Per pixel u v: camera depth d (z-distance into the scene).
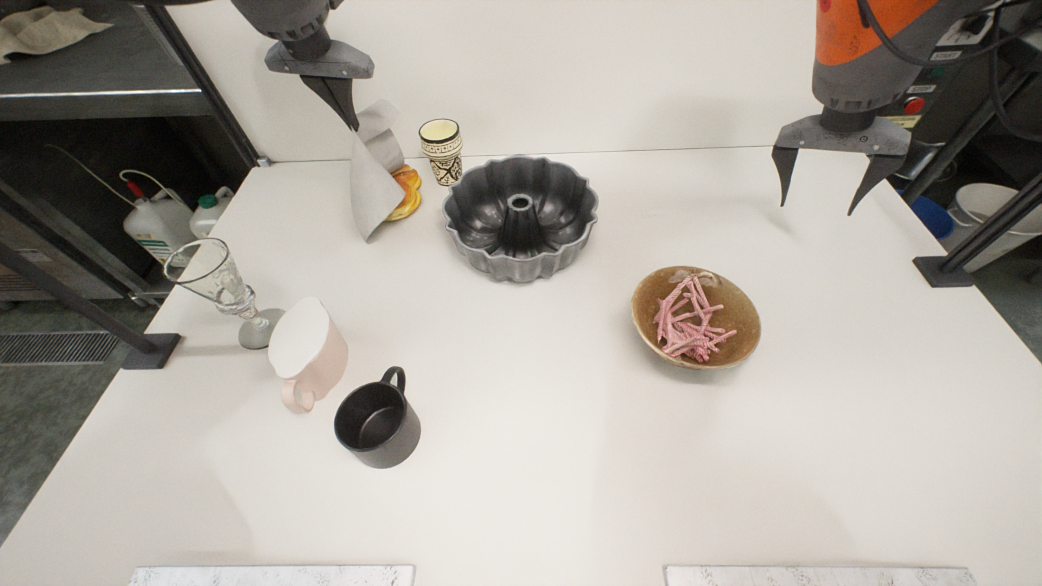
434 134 0.848
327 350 0.570
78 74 1.028
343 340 0.636
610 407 0.576
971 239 0.633
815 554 0.465
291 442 0.565
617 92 0.831
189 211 1.525
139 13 0.946
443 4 0.712
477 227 0.791
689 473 0.520
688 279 0.615
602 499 0.507
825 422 0.552
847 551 0.466
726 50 0.769
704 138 0.911
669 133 0.902
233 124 0.871
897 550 0.465
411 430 0.525
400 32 0.747
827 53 0.466
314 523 0.504
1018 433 0.535
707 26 0.738
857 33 0.425
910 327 0.634
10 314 1.689
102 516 0.519
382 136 0.758
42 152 1.315
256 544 0.493
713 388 0.587
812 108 0.857
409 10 0.720
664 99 0.842
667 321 0.589
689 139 0.913
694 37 0.752
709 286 0.617
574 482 0.519
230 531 0.503
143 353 0.644
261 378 0.625
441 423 0.572
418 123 0.885
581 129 0.895
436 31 0.745
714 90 0.827
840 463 0.521
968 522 0.478
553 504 0.505
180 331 0.684
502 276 0.679
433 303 0.698
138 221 1.434
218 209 1.438
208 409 0.599
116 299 1.715
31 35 1.134
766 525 0.483
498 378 0.609
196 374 0.634
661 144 0.923
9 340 1.618
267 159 0.946
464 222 0.766
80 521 0.517
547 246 0.748
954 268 0.670
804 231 0.763
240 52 0.776
